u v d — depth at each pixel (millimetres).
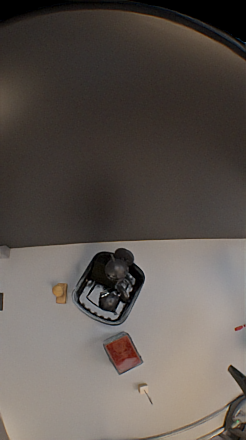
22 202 321
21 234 447
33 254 521
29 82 98
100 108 155
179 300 477
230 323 441
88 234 488
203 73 74
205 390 349
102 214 398
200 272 514
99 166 258
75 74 101
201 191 317
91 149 222
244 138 156
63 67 88
